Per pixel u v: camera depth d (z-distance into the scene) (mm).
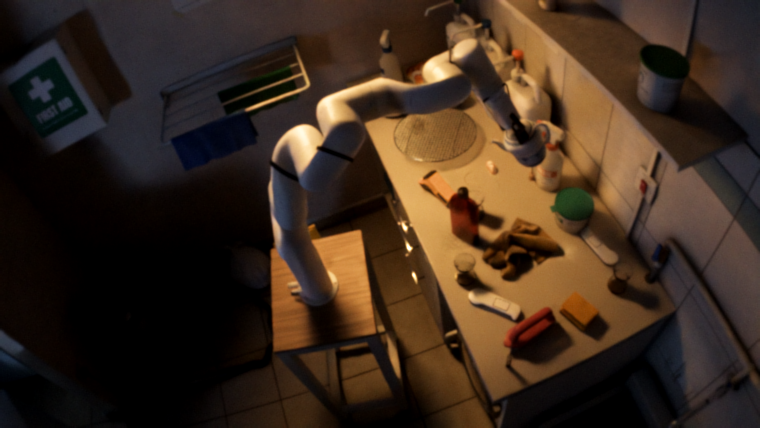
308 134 1078
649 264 1300
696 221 1012
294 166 1118
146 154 2020
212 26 1695
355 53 2004
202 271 2712
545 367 1198
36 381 2397
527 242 1391
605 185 1430
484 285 1382
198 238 2521
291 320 1460
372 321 1415
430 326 2286
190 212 2368
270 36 1817
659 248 1133
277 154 1101
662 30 896
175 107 1904
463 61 1018
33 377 2418
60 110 1539
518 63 1503
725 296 957
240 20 1719
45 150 1631
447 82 982
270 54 1866
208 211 2404
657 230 1207
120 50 1613
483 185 1608
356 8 1840
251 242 2667
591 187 1523
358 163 2493
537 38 1496
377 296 1908
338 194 2615
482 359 1247
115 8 1476
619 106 856
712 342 1048
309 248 1290
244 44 1804
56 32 1352
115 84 1711
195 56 1765
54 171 1877
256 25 1759
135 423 2170
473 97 1895
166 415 2184
